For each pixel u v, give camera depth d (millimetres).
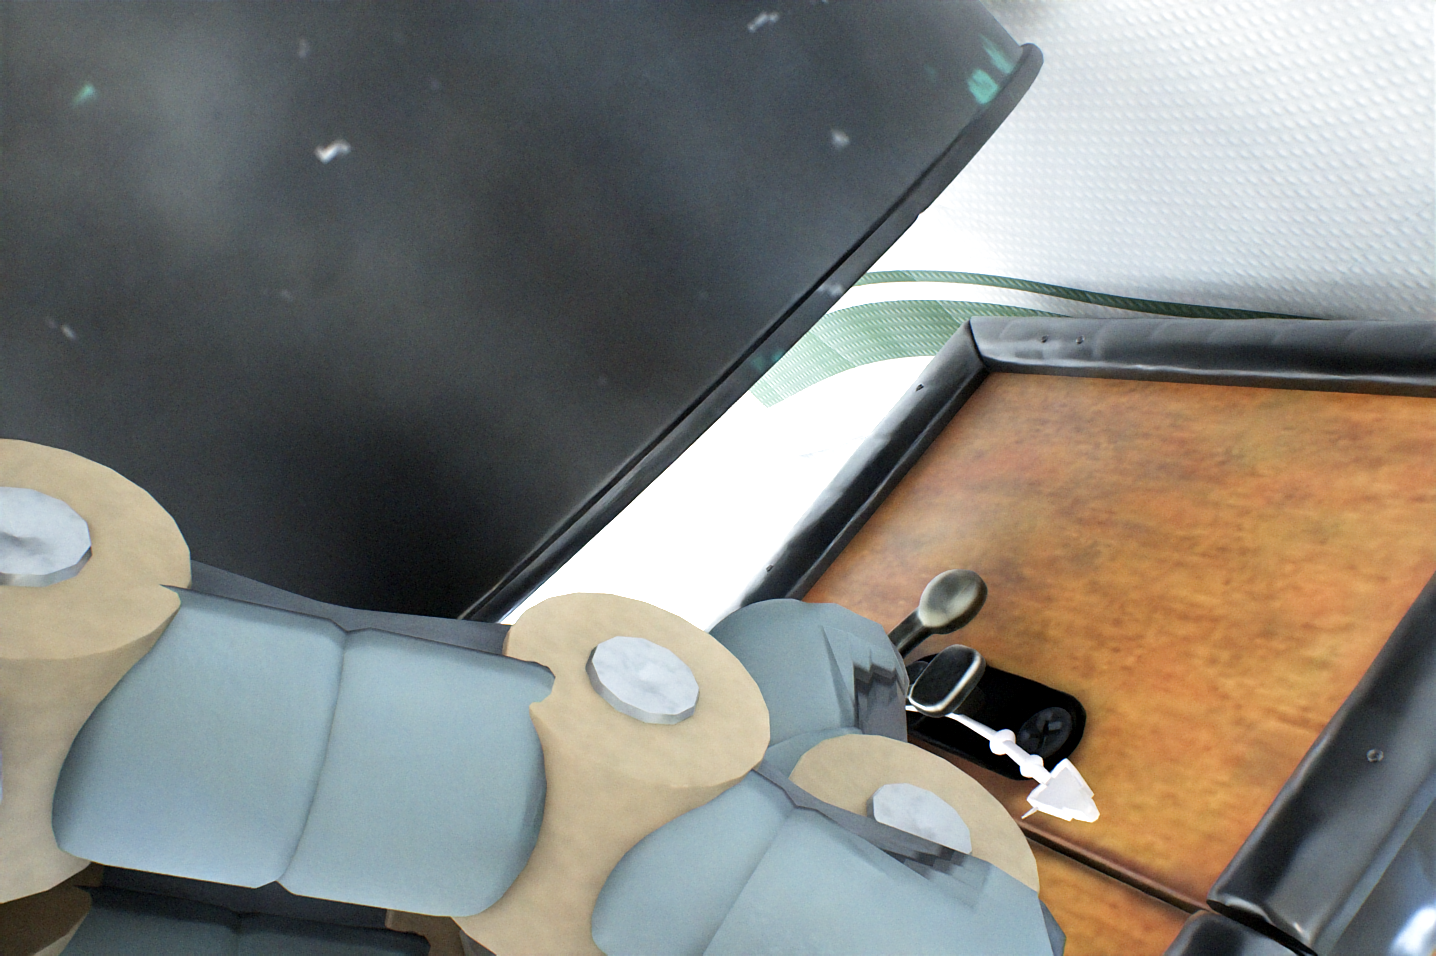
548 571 99
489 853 73
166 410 100
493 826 73
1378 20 122
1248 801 114
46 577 67
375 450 99
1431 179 130
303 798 70
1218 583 132
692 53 103
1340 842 102
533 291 99
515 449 99
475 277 98
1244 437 144
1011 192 178
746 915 74
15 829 69
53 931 77
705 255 101
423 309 98
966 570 151
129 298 98
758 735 79
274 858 71
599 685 77
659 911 75
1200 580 134
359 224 97
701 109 102
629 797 74
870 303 227
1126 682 131
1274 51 132
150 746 68
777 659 103
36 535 69
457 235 98
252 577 103
